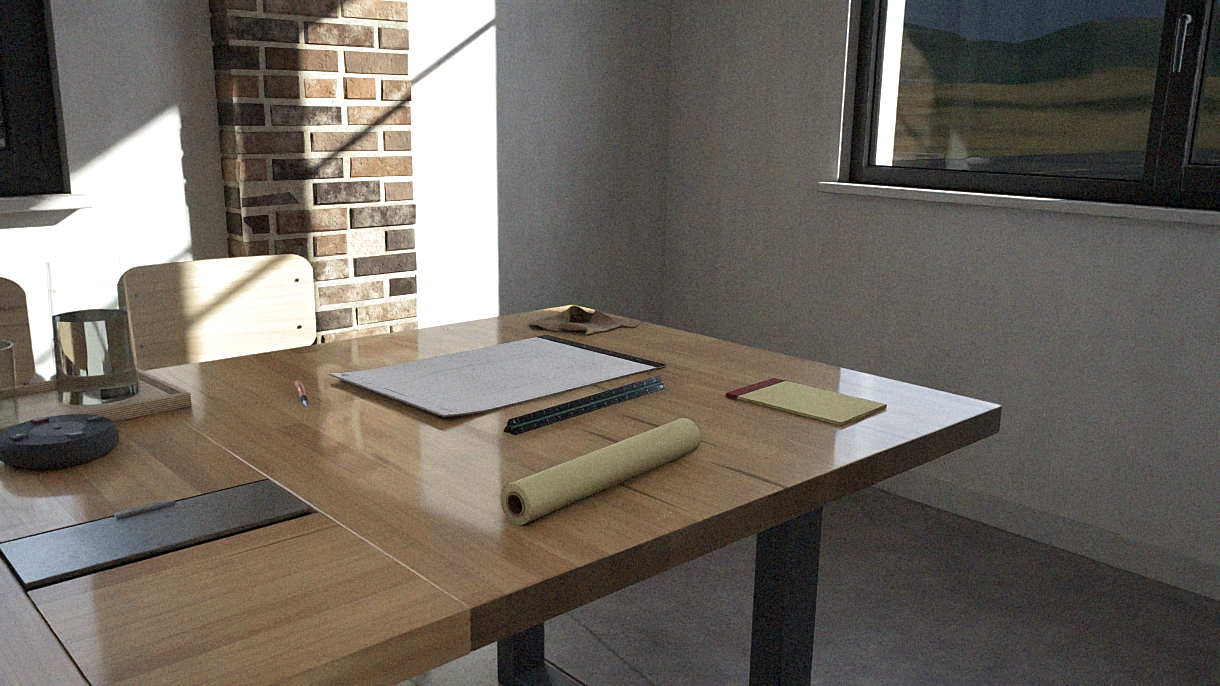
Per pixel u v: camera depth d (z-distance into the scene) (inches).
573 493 42.21
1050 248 104.70
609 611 93.36
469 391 59.48
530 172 127.84
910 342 118.75
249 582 35.66
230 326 87.84
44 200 88.81
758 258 134.11
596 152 134.67
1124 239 99.10
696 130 138.96
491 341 72.86
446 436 51.75
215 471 46.36
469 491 44.40
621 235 140.58
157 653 30.98
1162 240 96.52
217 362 65.83
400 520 41.19
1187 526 98.68
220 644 31.55
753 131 131.56
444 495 43.90
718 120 135.74
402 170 111.08
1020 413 109.84
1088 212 98.61
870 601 96.01
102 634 32.04
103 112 93.21
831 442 51.70
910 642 88.68
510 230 127.39
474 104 120.32
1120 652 87.54
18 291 77.04
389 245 111.56
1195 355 95.85
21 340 77.83
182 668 30.18
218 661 30.59
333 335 108.95
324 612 33.64
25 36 89.01
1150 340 98.68
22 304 77.37
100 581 35.58
